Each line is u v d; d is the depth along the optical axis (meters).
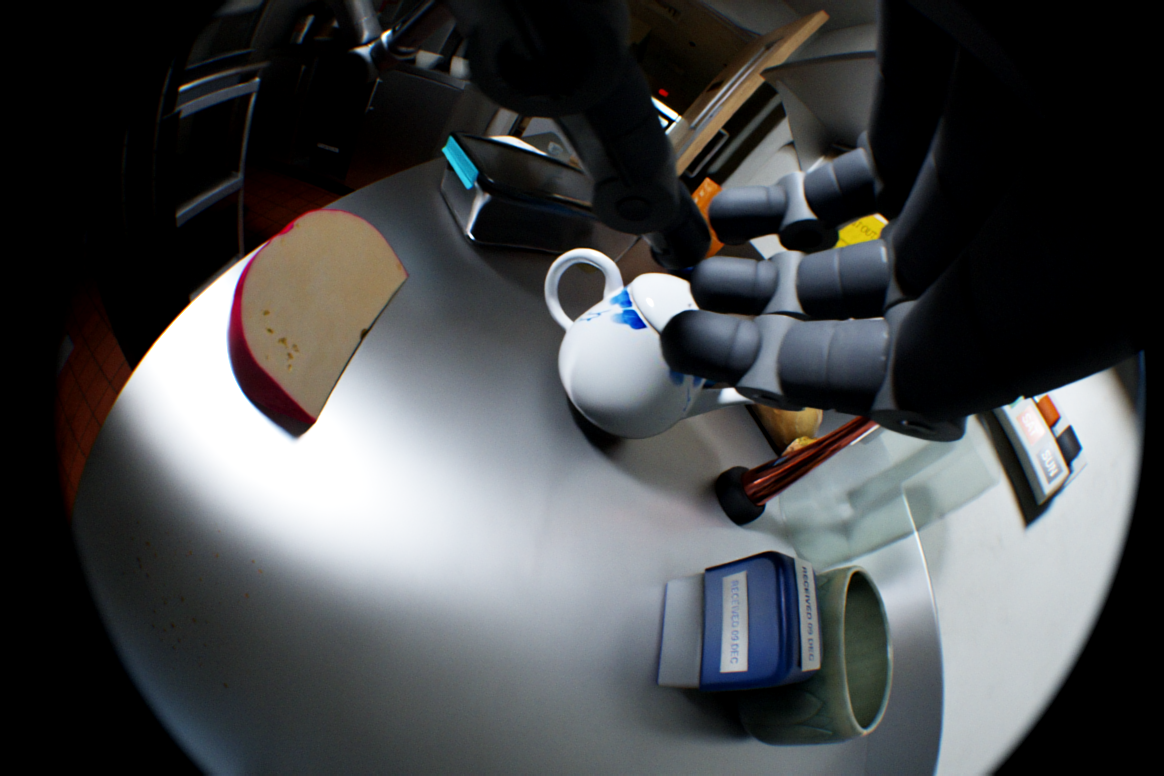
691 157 1.028
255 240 0.910
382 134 1.111
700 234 0.074
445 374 0.172
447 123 1.131
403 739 0.063
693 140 0.994
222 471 0.075
